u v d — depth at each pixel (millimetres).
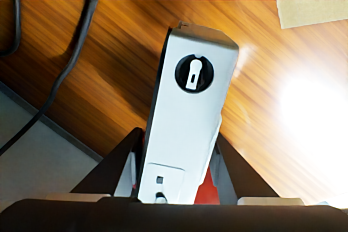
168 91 126
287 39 184
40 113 328
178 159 140
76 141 407
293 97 211
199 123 132
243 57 206
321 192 265
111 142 362
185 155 139
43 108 324
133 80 269
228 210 51
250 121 243
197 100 127
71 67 284
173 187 147
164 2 203
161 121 132
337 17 158
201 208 52
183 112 130
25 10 266
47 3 249
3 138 355
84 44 265
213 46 117
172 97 127
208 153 142
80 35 250
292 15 169
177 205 54
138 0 211
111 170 118
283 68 199
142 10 215
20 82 357
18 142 362
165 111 130
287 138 239
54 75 316
